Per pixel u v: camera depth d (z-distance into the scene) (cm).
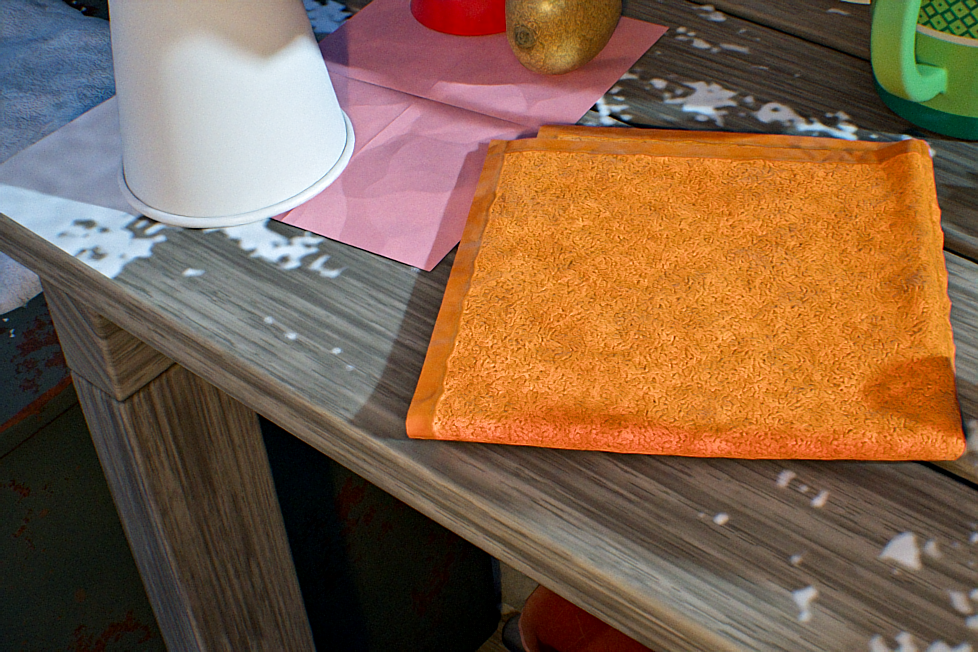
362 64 59.8
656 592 38.5
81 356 58.7
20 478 77.2
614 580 39.1
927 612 37.3
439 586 116.7
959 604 37.4
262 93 50.1
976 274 47.5
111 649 88.3
